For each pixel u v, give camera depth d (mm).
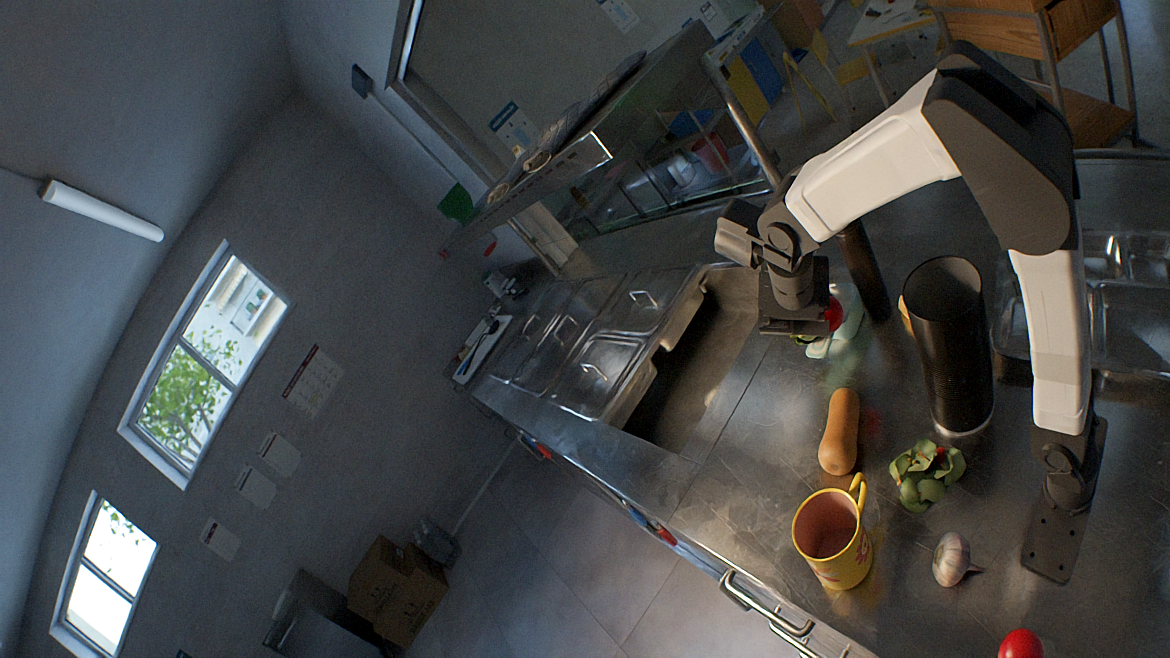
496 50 2942
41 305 1160
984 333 362
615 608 1885
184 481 2583
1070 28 448
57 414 1682
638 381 1223
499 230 2354
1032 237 176
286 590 2717
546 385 1507
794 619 822
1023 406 389
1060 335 209
